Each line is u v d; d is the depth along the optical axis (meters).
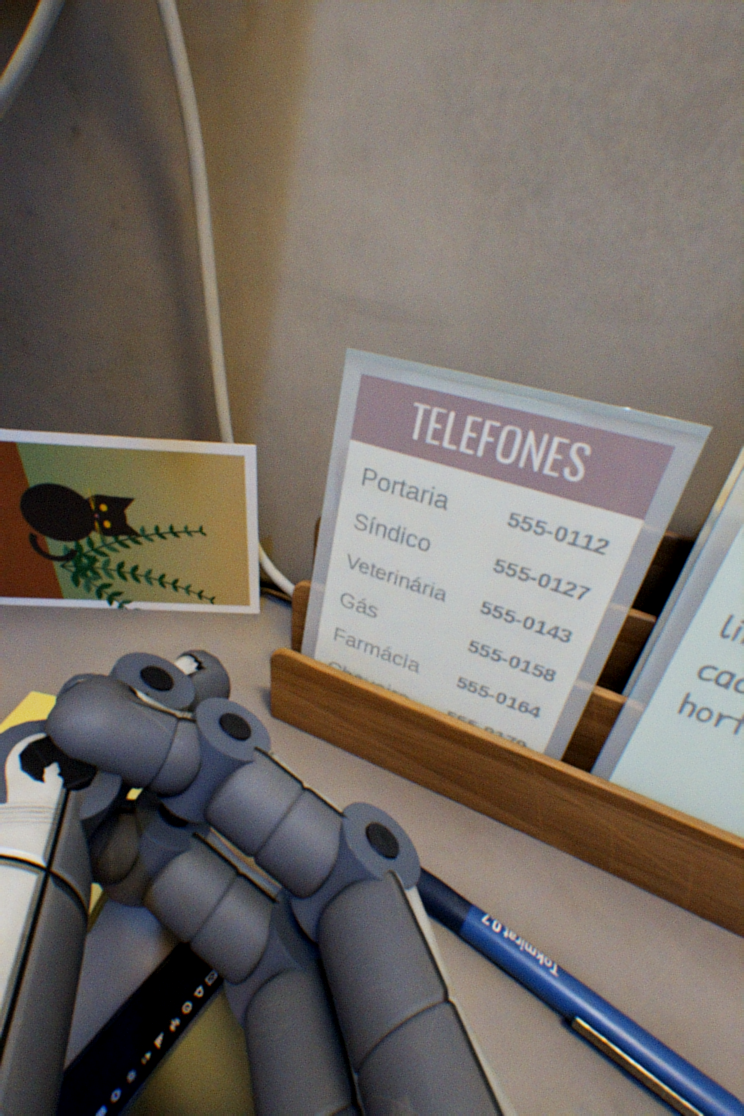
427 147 0.180
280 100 0.192
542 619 0.177
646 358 0.184
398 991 0.072
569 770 0.180
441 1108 0.062
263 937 0.093
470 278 0.195
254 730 0.100
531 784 0.190
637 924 0.184
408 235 0.196
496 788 0.199
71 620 0.278
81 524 0.257
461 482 0.172
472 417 0.164
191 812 0.093
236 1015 0.093
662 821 0.172
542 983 0.159
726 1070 0.155
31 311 0.297
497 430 0.162
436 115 0.175
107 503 0.251
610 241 0.172
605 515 0.158
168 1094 0.131
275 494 0.288
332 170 0.196
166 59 0.202
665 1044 0.152
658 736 0.174
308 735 0.234
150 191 0.231
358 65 0.177
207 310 0.223
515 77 0.162
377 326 0.218
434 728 0.197
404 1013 0.070
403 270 0.203
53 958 0.059
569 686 0.181
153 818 0.098
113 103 0.219
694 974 0.173
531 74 0.161
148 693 0.107
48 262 0.274
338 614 0.210
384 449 0.179
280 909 0.097
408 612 0.197
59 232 0.262
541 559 0.170
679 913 0.188
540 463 0.160
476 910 0.173
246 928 0.093
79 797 0.077
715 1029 0.163
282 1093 0.078
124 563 0.272
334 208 0.202
